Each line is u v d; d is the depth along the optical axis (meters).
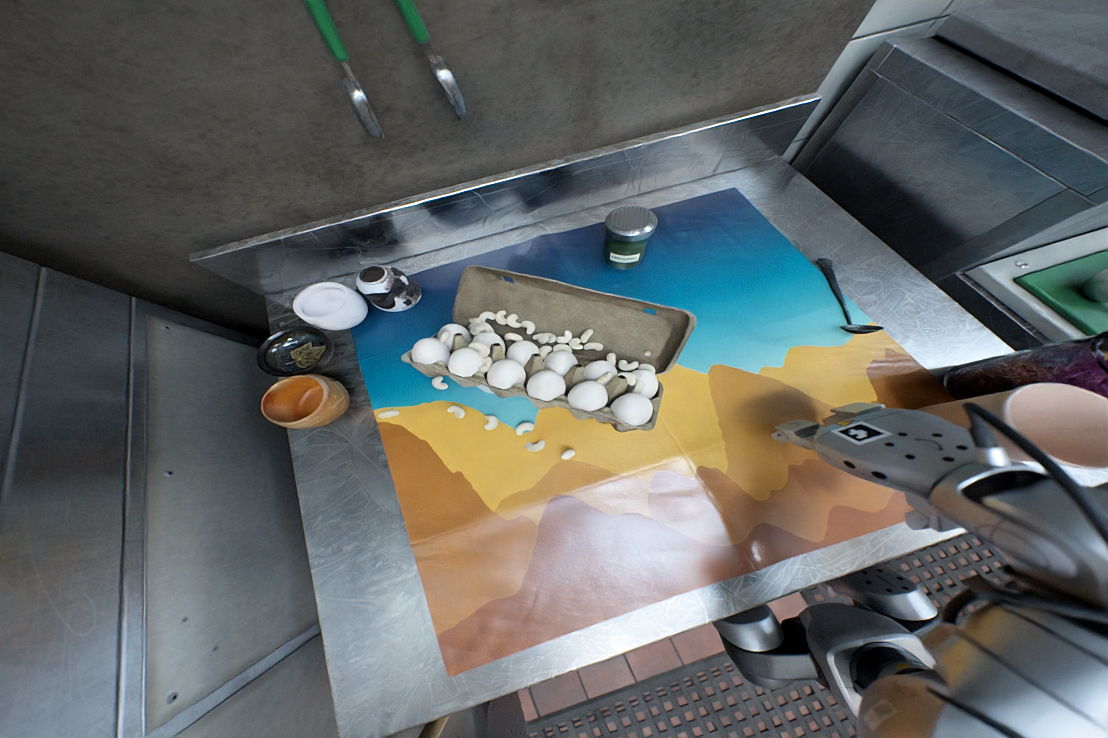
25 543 0.238
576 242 0.507
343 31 0.277
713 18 0.350
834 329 0.427
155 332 0.394
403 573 0.349
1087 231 0.467
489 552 0.351
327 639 0.331
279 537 0.412
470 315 0.451
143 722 0.247
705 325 0.440
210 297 0.511
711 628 1.023
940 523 0.231
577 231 0.516
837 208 0.505
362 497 0.382
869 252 0.470
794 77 0.447
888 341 0.416
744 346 0.425
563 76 0.361
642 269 0.481
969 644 0.164
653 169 0.493
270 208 0.404
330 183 0.397
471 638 0.323
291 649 0.365
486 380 0.370
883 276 0.454
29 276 0.313
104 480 0.293
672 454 0.375
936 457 0.209
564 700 0.978
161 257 0.423
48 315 0.312
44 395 0.284
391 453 0.398
